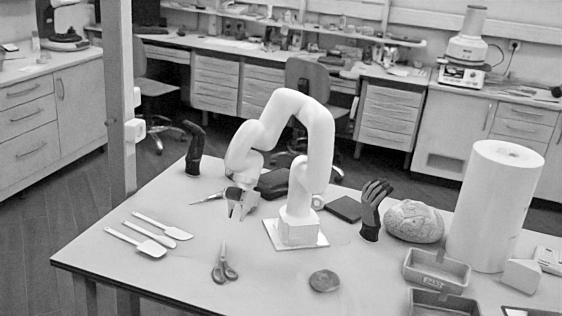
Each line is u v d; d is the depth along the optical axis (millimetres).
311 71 3469
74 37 3694
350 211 1870
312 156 1468
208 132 4615
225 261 1542
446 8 3950
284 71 3944
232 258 1579
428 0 3972
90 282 1580
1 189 3071
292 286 1479
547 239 1844
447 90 3632
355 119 3915
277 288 1465
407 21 4026
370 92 3776
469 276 1510
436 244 1751
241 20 4555
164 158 4039
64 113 3462
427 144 3854
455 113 3697
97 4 4309
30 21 3826
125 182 1840
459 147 3781
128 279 1446
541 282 1600
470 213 1583
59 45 3565
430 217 1724
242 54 3990
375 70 3878
